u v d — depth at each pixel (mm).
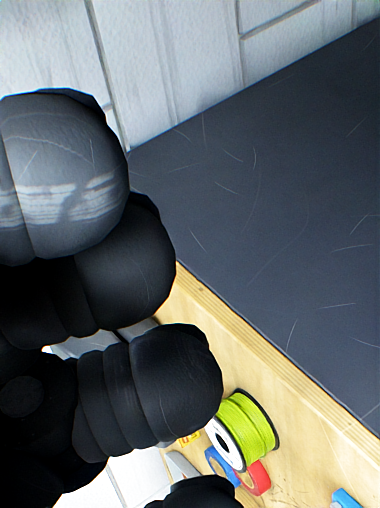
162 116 1030
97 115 70
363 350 789
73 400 94
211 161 987
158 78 991
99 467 104
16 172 65
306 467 862
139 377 94
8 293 82
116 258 82
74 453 98
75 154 66
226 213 928
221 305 844
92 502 1482
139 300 85
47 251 70
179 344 96
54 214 67
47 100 68
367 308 820
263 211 923
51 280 82
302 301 835
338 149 974
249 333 817
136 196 89
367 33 1116
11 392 95
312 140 990
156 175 982
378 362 778
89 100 72
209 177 969
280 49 1081
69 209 67
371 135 983
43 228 68
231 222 918
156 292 86
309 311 826
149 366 94
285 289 848
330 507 874
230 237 904
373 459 715
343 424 740
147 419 95
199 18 973
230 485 105
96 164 67
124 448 98
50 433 92
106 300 84
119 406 94
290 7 1047
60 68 902
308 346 799
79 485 103
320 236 889
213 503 100
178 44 978
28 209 66
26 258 71
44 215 67
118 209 71
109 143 68
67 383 95
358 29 1124
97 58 923
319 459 815
